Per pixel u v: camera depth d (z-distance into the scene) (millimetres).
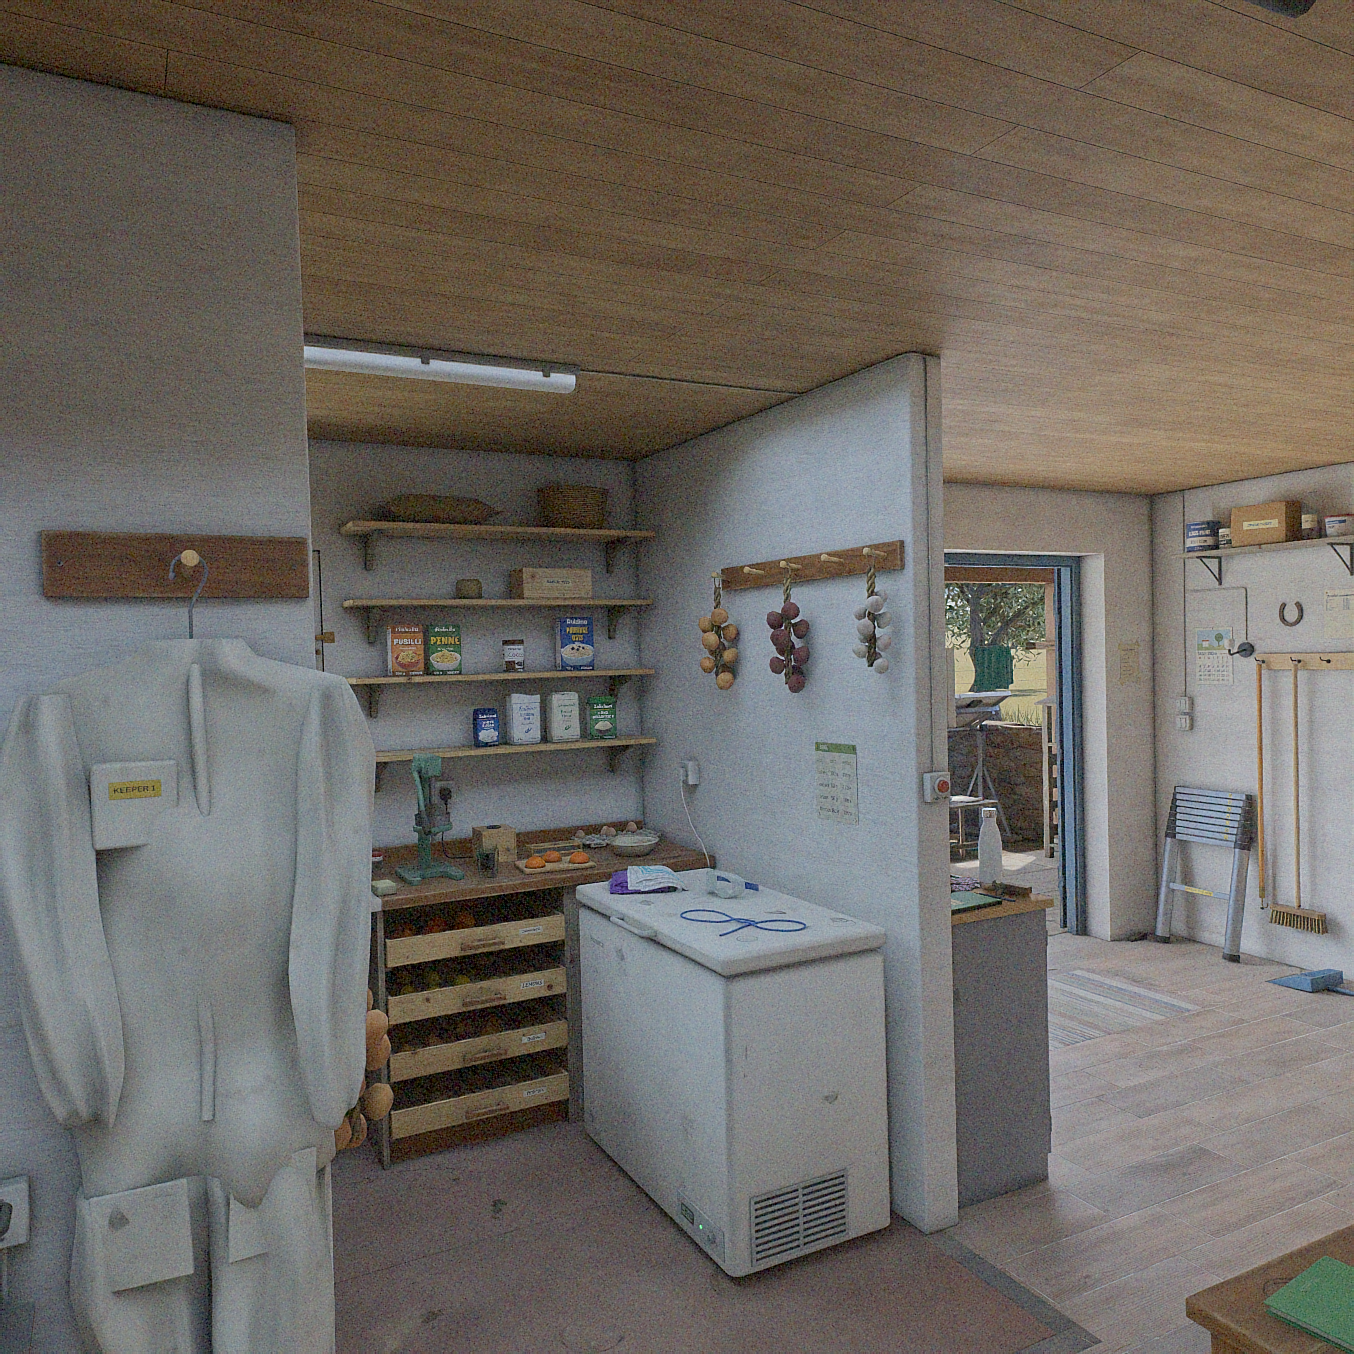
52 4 1313
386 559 3989
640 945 3158
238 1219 1453
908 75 1511
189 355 1536
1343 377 3358
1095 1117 3686
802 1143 2829
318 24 1358
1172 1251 2881
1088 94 1579
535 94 1534
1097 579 5815
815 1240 2850
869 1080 2931
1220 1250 2883
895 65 1484
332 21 1353
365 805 1513
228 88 1504
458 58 1439
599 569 4393
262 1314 1504
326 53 1422
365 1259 2931
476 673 4142
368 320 2528
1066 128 1680
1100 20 1395
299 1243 1463
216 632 1556
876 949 2974
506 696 4113
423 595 4055
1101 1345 2507
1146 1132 3569
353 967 1483
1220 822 5564
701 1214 2867
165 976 1436
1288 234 2153
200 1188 1464
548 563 4288
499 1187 3299
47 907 1336
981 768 9047
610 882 3557
